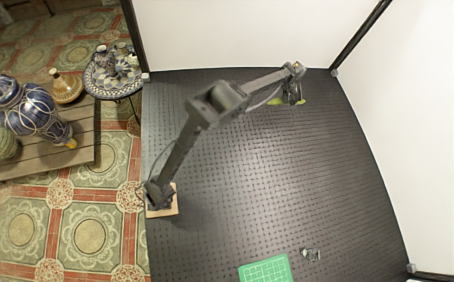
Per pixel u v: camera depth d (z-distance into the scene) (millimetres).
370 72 991
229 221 776
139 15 715
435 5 576
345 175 953
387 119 927
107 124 1661
